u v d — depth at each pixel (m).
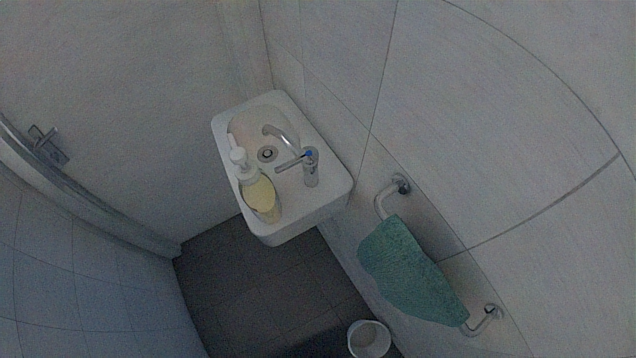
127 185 0.644
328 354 0.881
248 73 0.577
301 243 1.197
